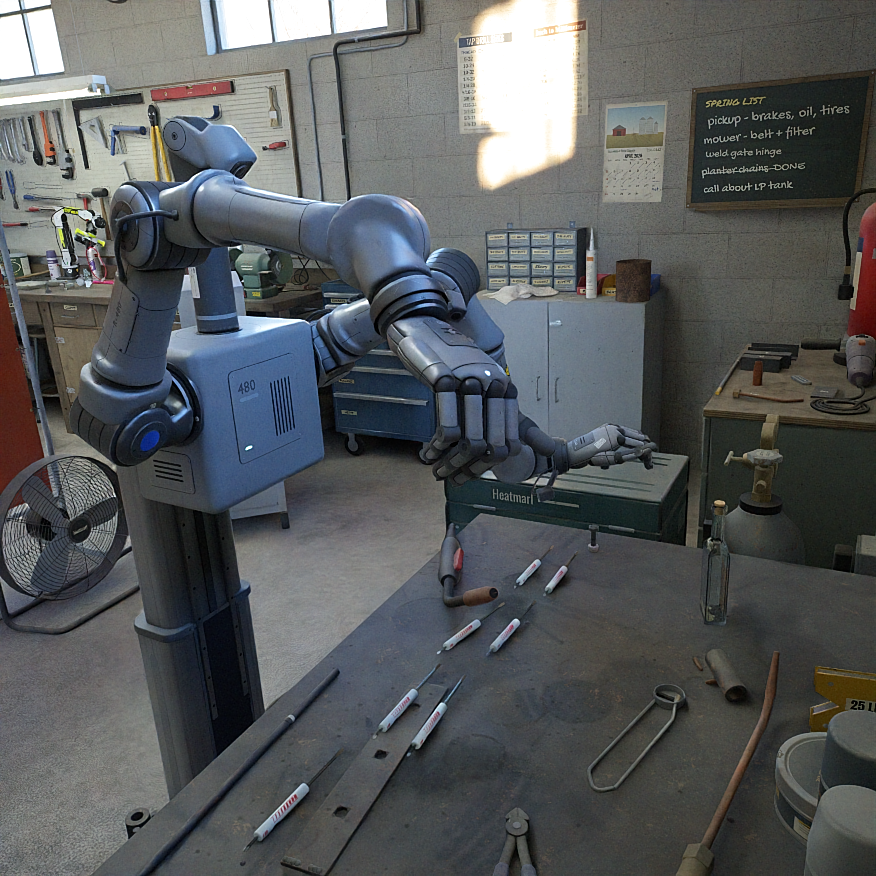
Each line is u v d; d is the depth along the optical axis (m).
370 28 4.194
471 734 0.945
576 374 3.722
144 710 2.405
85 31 4.949
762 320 3.672
